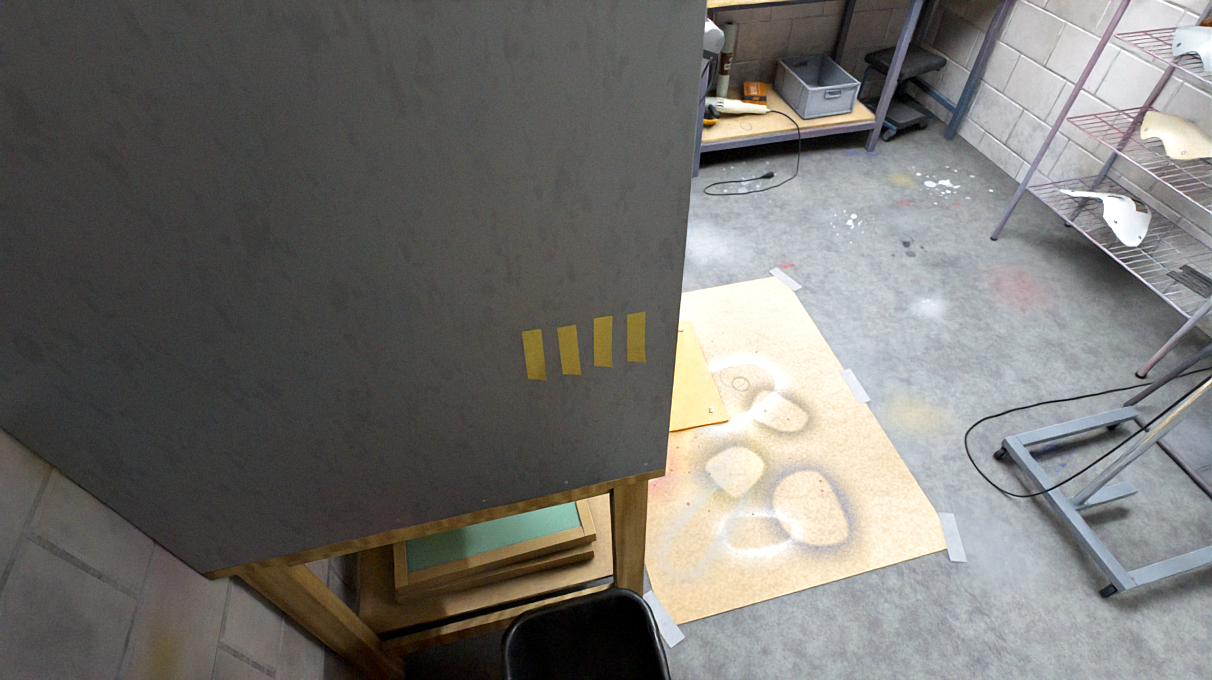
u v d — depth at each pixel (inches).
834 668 63.35
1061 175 115.26
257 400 27.74
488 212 23.65
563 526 60.54
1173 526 73.83
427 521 39.31
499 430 34.11
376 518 37.52
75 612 27.32
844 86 123.66
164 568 34.09
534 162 22.59
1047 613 66.97
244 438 29.34
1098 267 106.84
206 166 19.63
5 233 19.50
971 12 128.41
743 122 126.47
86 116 17.70
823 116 128.18
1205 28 77.88
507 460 36.50
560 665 54.14
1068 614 66.88
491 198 23.23
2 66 16.28
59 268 20.82
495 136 21.45
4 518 24.63
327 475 33.12
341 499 35.10
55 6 15.66
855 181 125.40
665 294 29.53
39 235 19.83
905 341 94.92
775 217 116.95
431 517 39.07
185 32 16.84
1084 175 110.73
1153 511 75.19
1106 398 87.19
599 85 21.06
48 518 26.88
